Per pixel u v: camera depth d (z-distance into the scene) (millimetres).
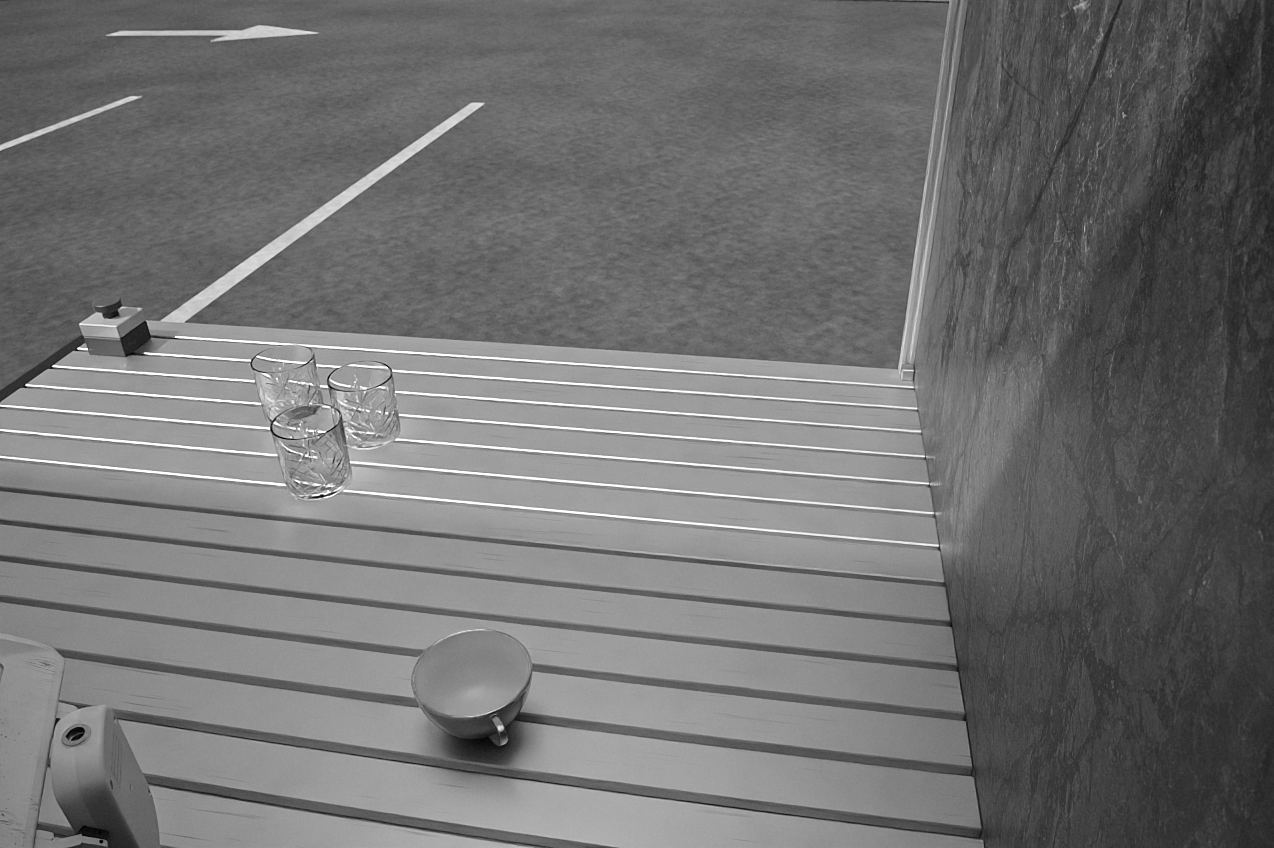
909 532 1062
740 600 972
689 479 1156
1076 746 538
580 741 819
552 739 822
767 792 772
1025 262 750
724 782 781
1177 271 448
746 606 975
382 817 761
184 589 993
